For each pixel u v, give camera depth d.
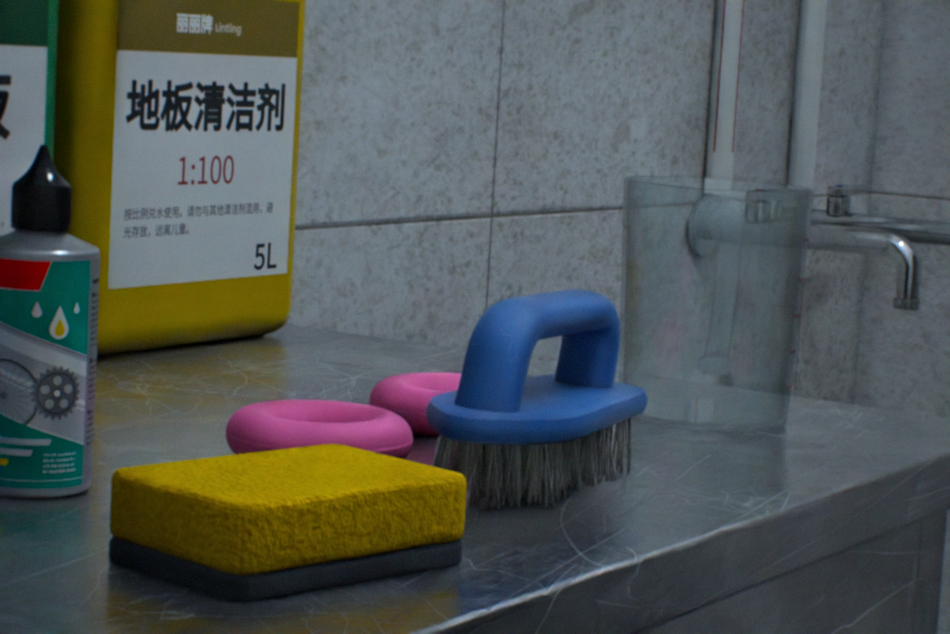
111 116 1.131
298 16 1.251
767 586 0.927
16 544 0.738
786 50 2.161
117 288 1.150
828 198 2.162
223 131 1.207
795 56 2.180
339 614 0.673
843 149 2.305
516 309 0.842
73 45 1.121
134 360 1.158
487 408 0.827
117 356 1.168
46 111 1.091
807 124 2.167
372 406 0.931
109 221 1.139
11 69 1.067
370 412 0.923
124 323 1.157
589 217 1.871
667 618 0.794
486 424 0.815
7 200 1.075
